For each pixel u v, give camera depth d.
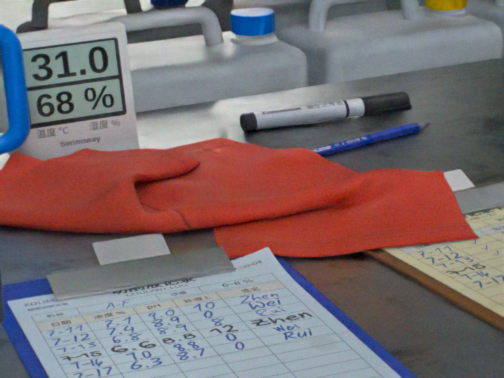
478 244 0.796
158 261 0.770
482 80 1.151
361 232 0.813
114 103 0.979
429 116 1.056
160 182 0.894
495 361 0.662
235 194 0.886
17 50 0.879
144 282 0.754
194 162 0.937
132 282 0.752
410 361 0.665
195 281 0.758
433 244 0.798
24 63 0.946
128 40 1.416
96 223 0.831
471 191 0.861
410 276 0.758
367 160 0.959
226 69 1.228
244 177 0.926
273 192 0.896
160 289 0.749
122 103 0.982
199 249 0.791
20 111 0.894
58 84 0.960
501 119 1.043
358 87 1.143
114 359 0.669
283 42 1.292
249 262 0.776
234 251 0.793
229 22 1.471
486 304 0.716
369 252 0.793
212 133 1.032
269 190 0.900
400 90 1.130
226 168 0.946
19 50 0.880
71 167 0.931
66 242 0.829
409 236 0.805
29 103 0.954
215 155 0.974
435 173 0.864
